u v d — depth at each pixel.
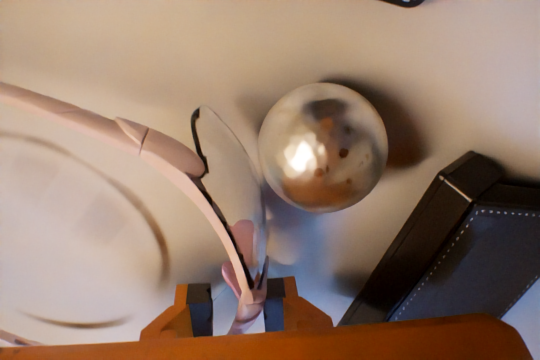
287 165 0.177
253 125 0.216
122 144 0.173
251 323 0.227
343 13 0.185
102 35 0.199
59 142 0.231
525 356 0.186
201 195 0.178
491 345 0.192
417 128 0.210
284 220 0.245
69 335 0.320
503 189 0.203
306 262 0.260
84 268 0.280
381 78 0.198
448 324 0.203
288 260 0.261
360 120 0.176
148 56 0.202
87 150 0.232
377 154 0.179
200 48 0.198
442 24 0.184
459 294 0.231
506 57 0.188
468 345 0.193
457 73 0.194
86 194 0.248
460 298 0.234
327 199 0.180
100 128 0.172
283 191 0.184
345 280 0.265
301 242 0.253
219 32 0.194
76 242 0.269
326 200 0.181
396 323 0.206
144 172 0.237
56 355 0.195
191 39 0.196
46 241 0.271
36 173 0.243
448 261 0.212
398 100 0.203
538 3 0.175
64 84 0.213
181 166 0.174
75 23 0.197
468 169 0.202
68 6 0.193
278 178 0.182
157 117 0.219
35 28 0.199
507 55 0.188
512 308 0.267
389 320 0.234
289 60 0.198
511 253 0.218
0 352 0.197
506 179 0.220
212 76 0.205
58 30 0.199
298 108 0.178
